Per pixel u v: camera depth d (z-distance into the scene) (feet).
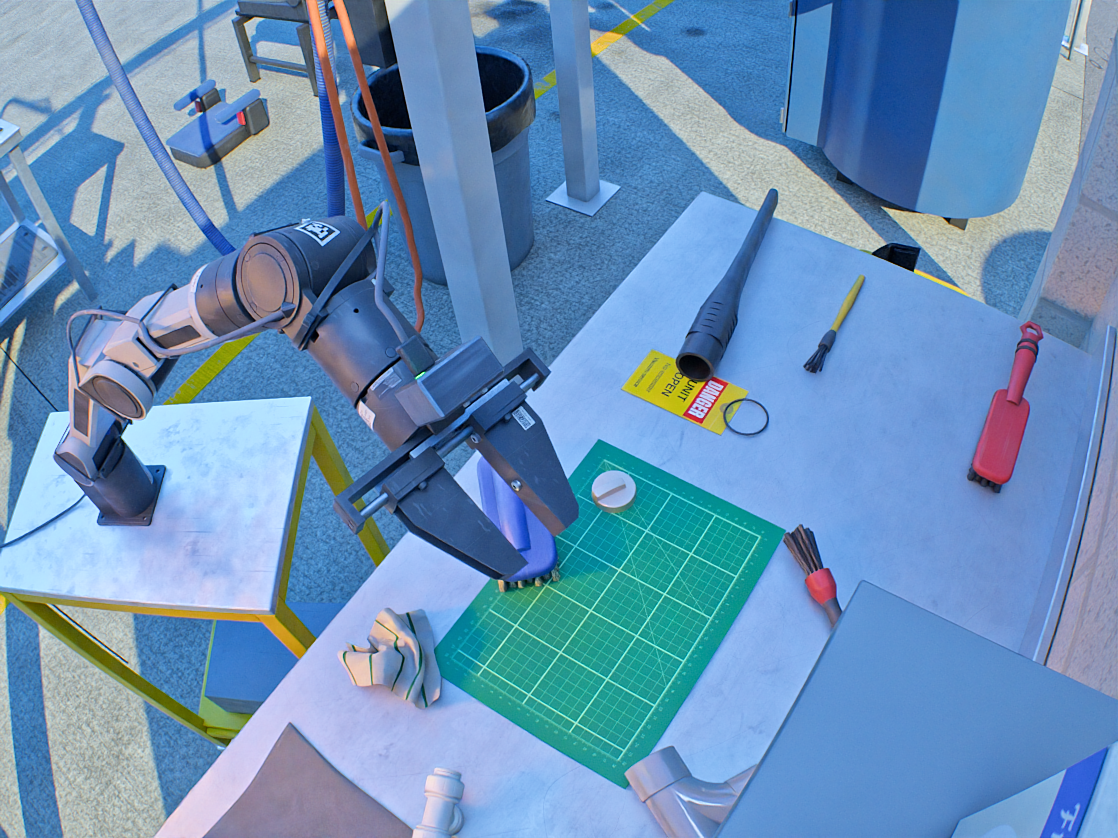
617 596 2.416
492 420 1.492
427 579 2.509
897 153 7.137
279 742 2.158
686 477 2.681
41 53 14.670
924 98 6.509
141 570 2.746
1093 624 1.677
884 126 7.040
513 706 2.213
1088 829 0.264
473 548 1.417
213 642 4.375
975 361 2.894
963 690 0.533
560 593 2.436
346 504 1.373
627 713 2.175
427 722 2.204
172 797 4.665
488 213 5.065
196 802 2.031
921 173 7.134
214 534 2.838
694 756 2.085
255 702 4.155
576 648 2.317
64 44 14.645
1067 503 2.375
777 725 2.117
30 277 7.458
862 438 2.718
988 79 6.075
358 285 1.481
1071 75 10.200
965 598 2.290
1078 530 2.173
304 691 2.277
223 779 2.085
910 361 2.919
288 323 1.471
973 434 2.682
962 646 0.557
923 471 2.607
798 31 7.274
